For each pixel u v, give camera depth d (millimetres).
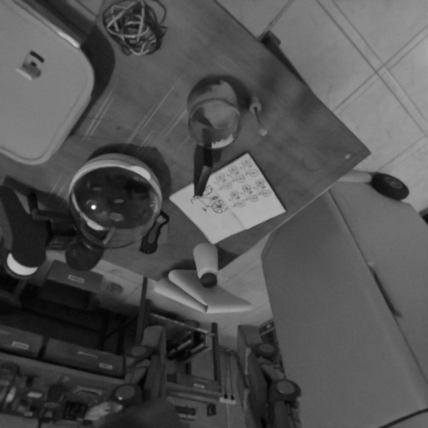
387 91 1381
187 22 442
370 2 1133
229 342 3127
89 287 2119
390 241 1321
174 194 658
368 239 1273
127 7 414
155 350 177
